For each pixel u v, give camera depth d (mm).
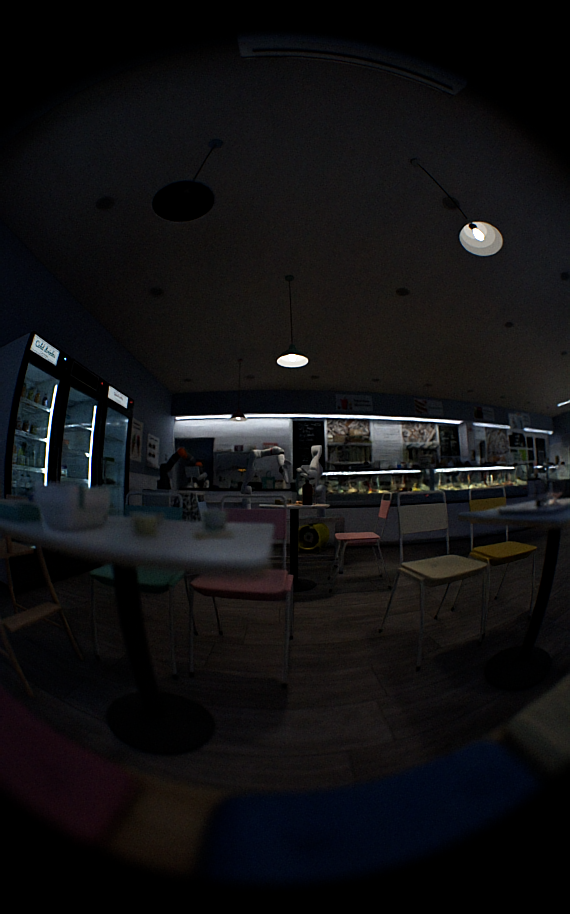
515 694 451
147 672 659
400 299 3132
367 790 124
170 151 964
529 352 3429
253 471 3106
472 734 178
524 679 493
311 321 3952
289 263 2681
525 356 3626
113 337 3955
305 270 2796
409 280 2695
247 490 3201
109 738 456
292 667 1175
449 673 844
